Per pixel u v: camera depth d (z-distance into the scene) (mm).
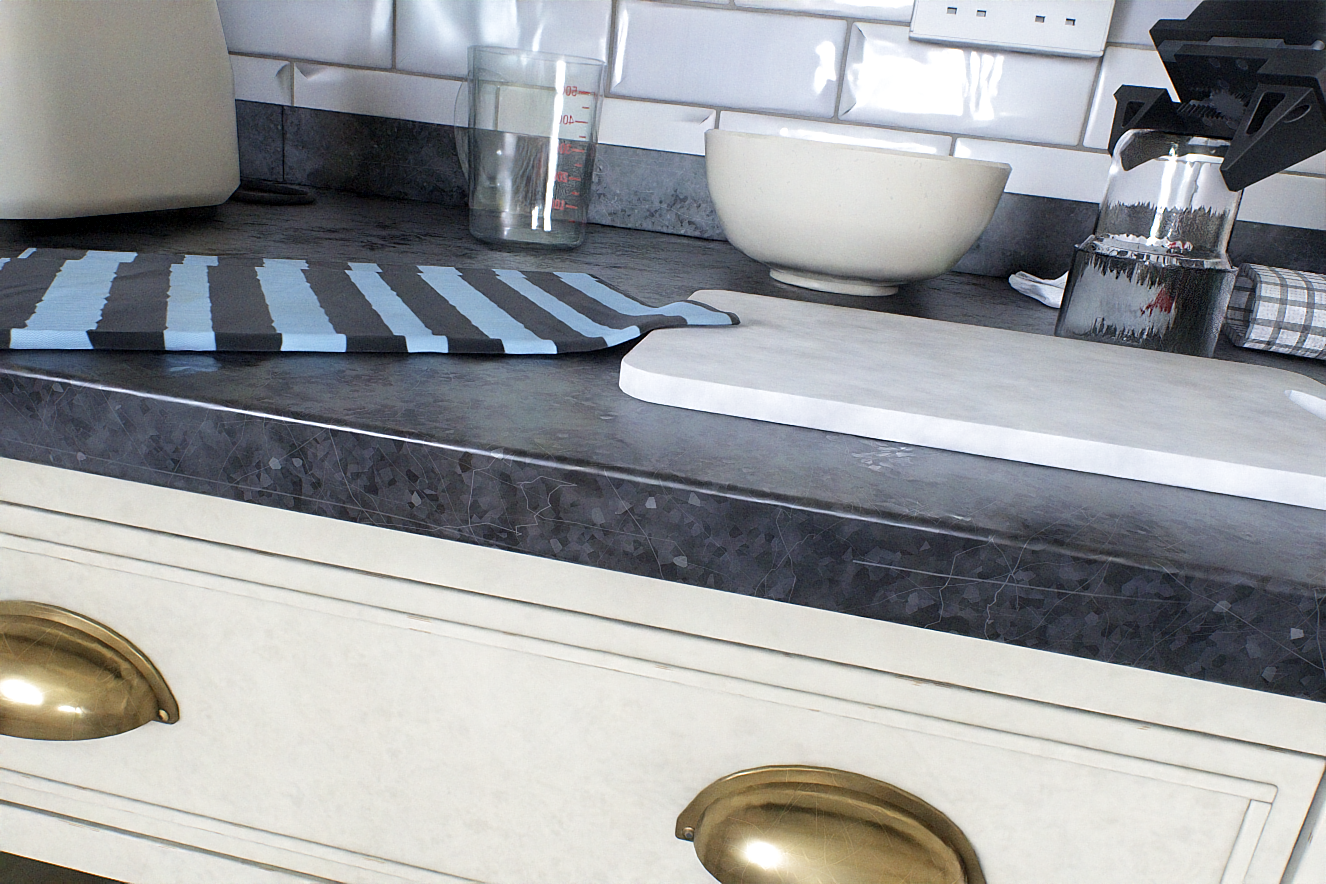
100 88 500
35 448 296
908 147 803
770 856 299
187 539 333
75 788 375
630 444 282
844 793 307
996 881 312
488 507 272
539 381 337
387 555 316
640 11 810
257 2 868
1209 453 303
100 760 370
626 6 811
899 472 285
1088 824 300
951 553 251
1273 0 489
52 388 288
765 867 299
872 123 803
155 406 283
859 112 801
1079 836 302
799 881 296
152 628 346
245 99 897
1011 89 775
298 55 875
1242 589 240
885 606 259
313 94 884
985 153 792
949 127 792
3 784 384
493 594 313
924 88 787
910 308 593
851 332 433
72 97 483
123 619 347
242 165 901
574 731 325
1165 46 530
